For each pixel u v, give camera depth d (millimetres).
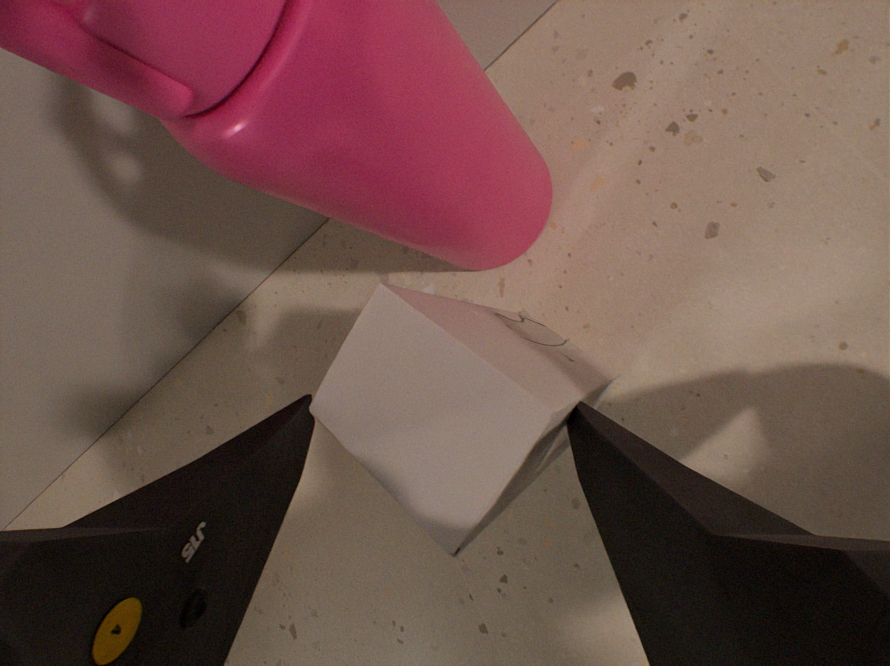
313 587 294
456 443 100
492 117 150
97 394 357
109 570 58
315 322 304
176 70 84
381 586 269
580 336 220
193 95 90
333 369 117
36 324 257
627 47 216
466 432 99
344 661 280
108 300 268
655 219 207
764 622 59
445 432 101
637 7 215
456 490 99
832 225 176
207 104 94
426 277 264
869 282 171
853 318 172
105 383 348
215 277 298
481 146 146
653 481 83
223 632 85
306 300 309
